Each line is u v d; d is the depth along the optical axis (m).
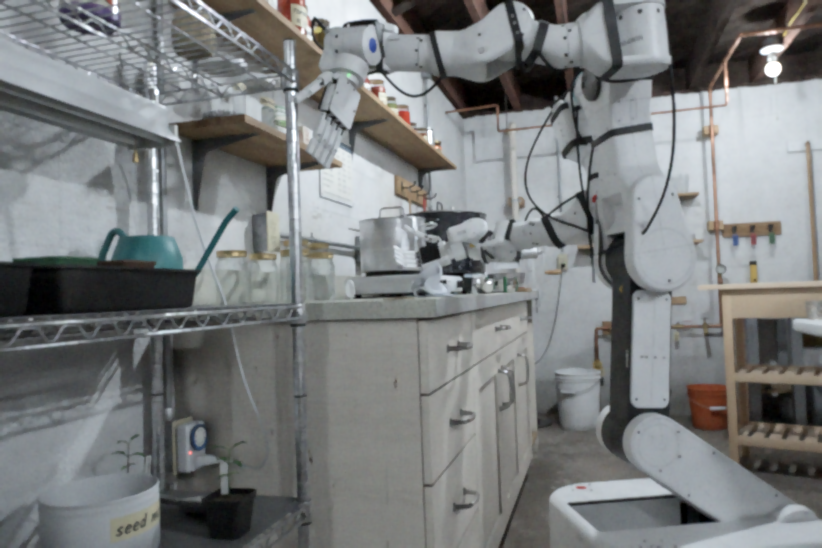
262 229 1.785
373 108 2.356
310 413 1.342
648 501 1.612
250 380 1.382
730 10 3.187
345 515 1.316
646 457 1.408
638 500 1.609
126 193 1.319
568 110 1.689
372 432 1.303
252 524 1.103
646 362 1.458
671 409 4.435
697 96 4.427
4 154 1.048
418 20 3.600
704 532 1.361
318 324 1.340
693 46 4.167
